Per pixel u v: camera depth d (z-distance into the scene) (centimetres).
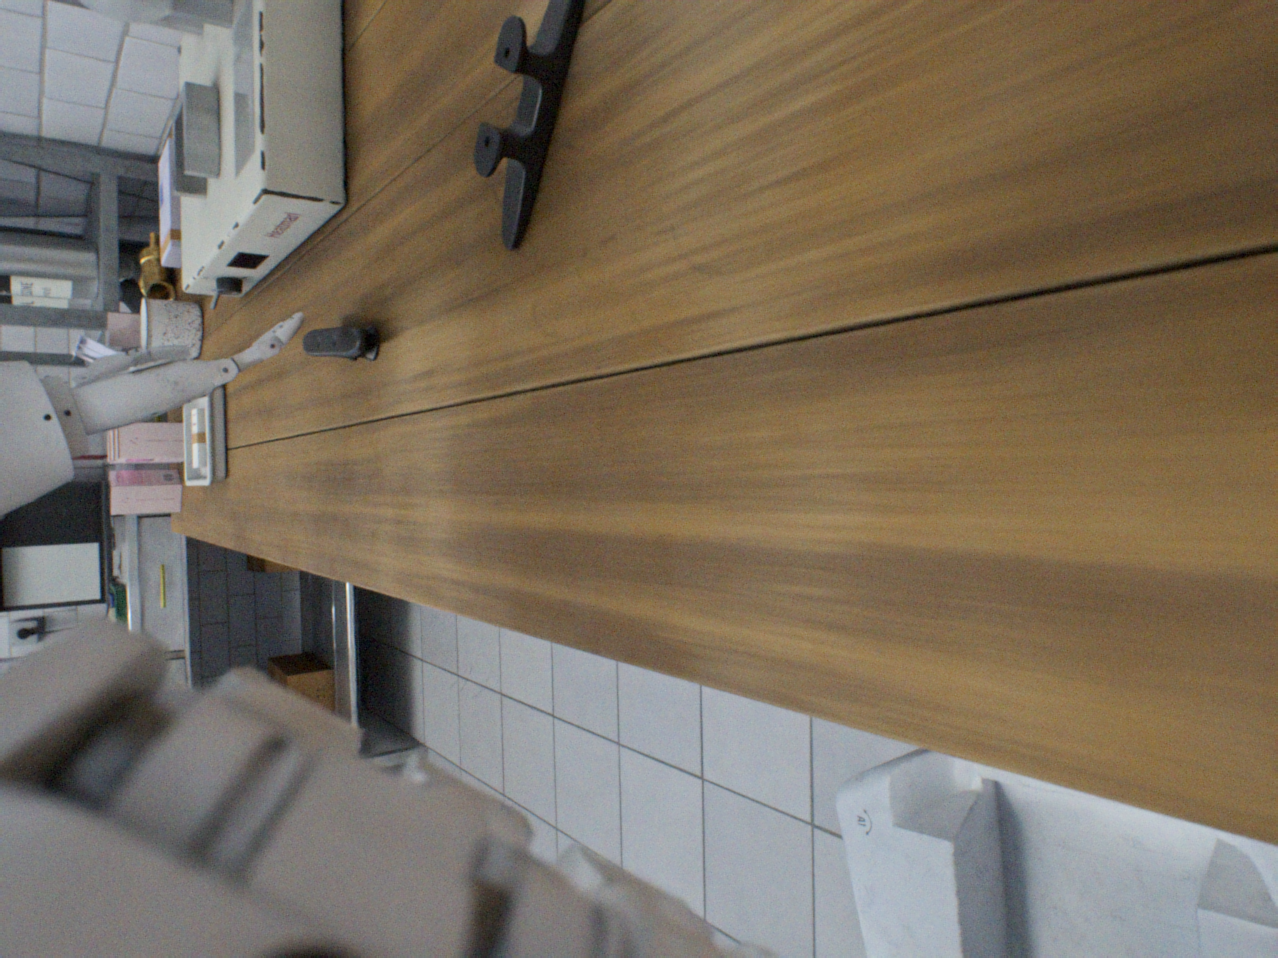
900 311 27.1
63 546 282.8
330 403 76.9
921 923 88.2
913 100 26.4
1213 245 19.8
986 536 24.8
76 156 162.7
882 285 27.6
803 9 30.0
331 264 75.7
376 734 340.0
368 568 69.5
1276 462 18.9
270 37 67.7
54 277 167.2
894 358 27.3
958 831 85.9
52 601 280.9
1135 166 21.2
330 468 77.4
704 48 34.3
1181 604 20.6
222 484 119.9
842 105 28.7
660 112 36.8
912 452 26.9
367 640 345.8
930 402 26.3
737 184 33.0
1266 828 19.2
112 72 135.9
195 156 79.8
